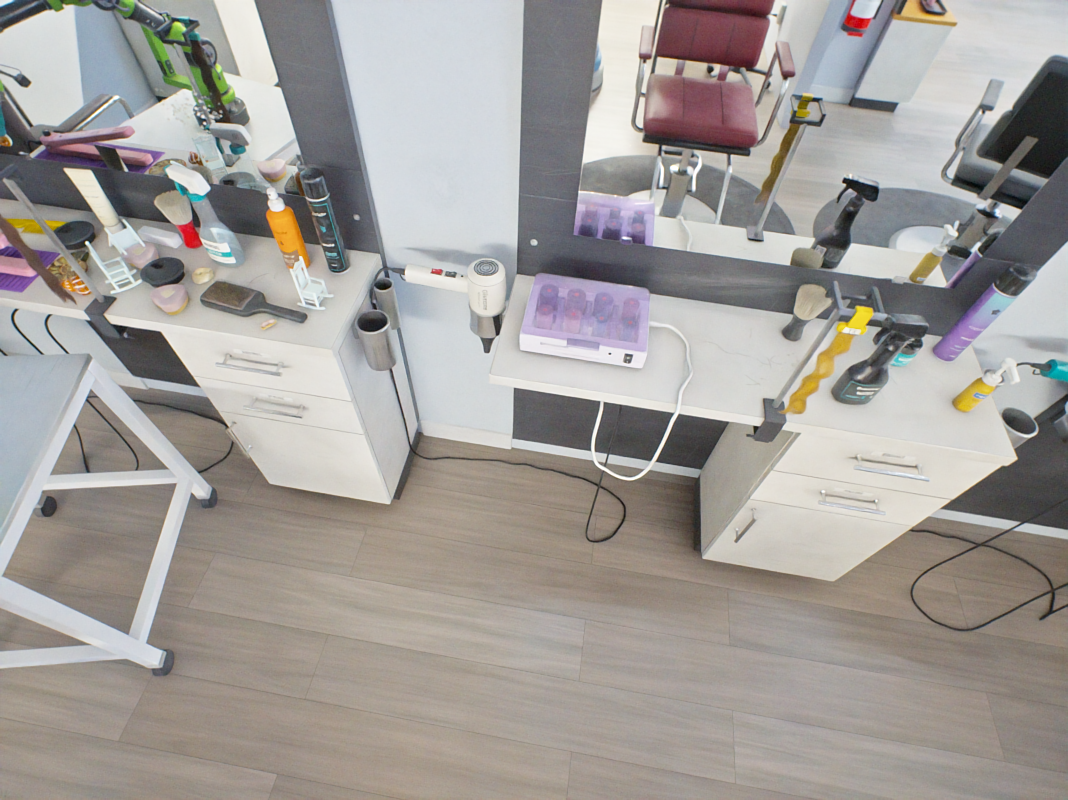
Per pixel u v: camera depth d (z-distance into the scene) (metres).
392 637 1.690
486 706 1.594
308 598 1.745
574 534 1.910
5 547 1.069
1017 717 1.644
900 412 1.187
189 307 1.267
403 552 1.845
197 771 1.473
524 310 1.311
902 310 1.287
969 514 1.966
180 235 1.409
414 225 1.353
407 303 1.573
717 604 1.794
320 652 1.656
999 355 1.381
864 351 1.286
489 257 1.394
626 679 1.653
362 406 1.451
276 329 1.240
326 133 1.165
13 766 1.461
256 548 1.829
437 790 1.474
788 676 1.679
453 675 1.637
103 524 1.852
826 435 1.172
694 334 1.292
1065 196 1.027
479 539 1.884
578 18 0.925
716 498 1.726
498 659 1.668
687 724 1.592
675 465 1.969
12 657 1.423
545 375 1.200
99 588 1.732
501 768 1.509
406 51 1.037
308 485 1.826
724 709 1.619
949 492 1.276
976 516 1.969
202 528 1.860
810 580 1.855
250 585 1.759
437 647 1.679
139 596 1.724
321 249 1.403
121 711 1.544
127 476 1.730
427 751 1.524
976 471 1.198
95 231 1.403
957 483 1.244
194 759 1.488
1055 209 1.049
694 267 1.285
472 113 1.110
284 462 1.717
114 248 1.370
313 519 1.897
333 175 1.244
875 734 1.600
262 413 1.497
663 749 1.553
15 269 1.280
